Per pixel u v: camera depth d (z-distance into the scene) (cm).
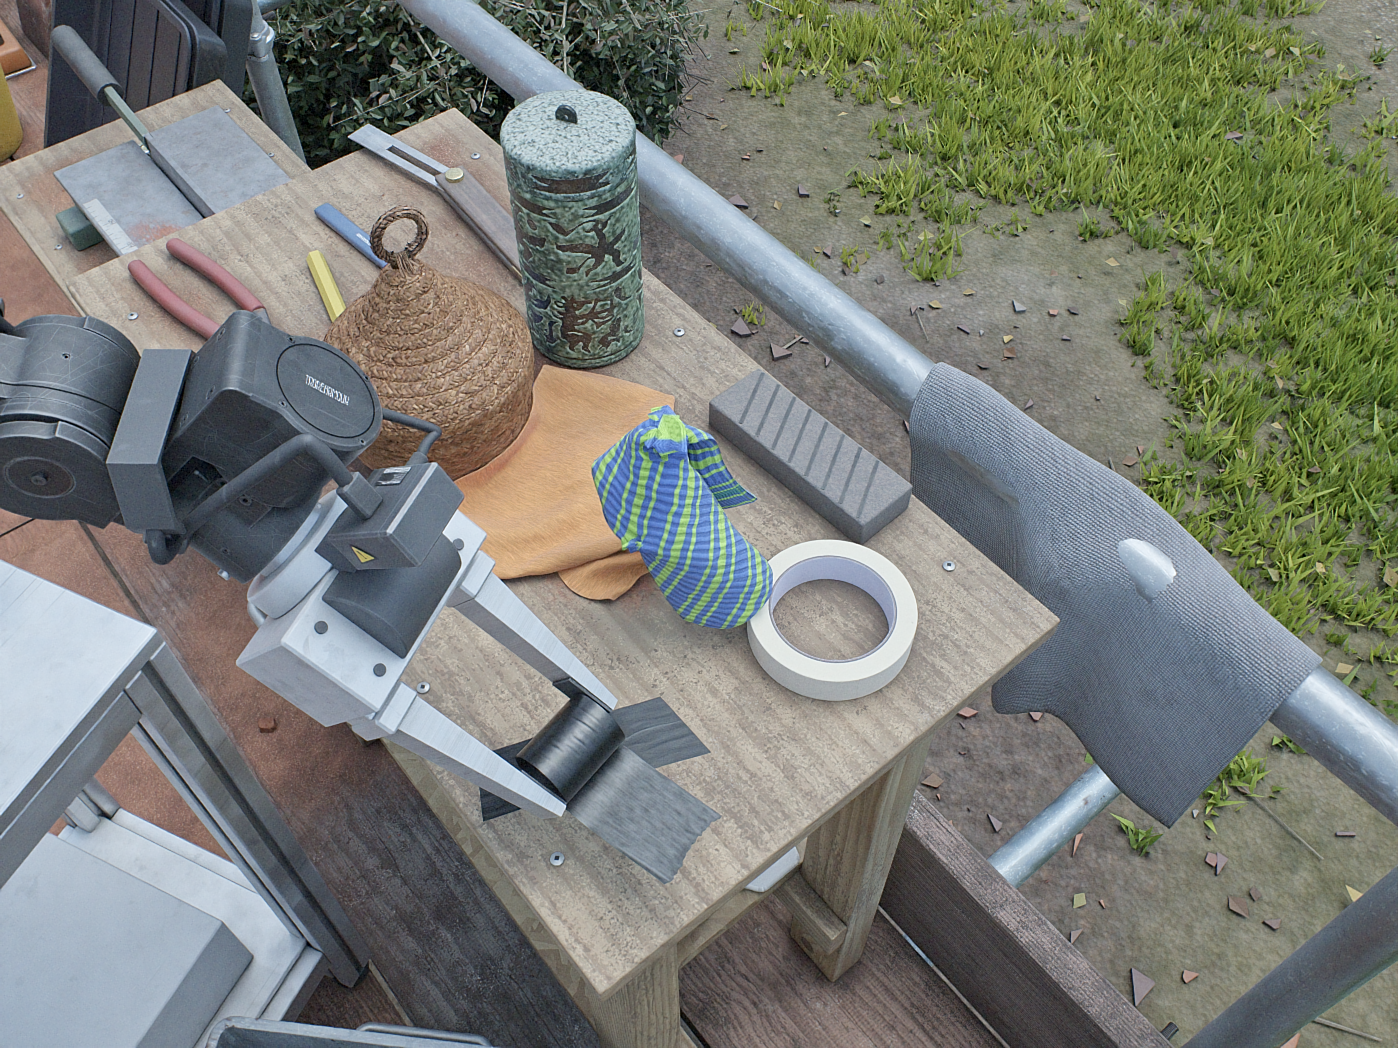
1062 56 665.6
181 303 94.7
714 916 118.0
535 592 80.3
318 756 150.1
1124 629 85.7
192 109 162.4
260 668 58.3
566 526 82.1
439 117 111.5
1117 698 90.0
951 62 671.2
